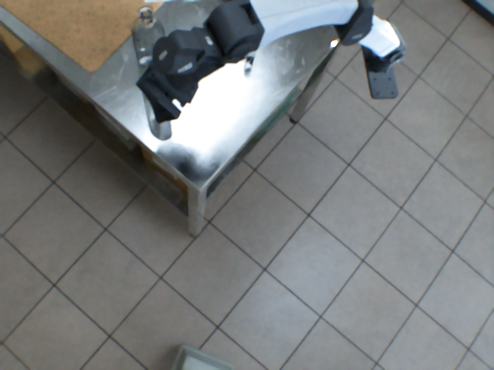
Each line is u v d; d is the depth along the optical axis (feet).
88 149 6.509
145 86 2.656
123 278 6.136
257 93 3.739
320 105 7.045
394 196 6.814
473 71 7.504
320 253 6.494
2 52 5.895
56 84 5.864
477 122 7.274
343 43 2.826
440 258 6.658
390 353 6.255
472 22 7.754
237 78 3.753
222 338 6.082
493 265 6.718
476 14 7.808
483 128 7.260
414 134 7.097
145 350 5.944
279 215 6.565
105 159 6.500
